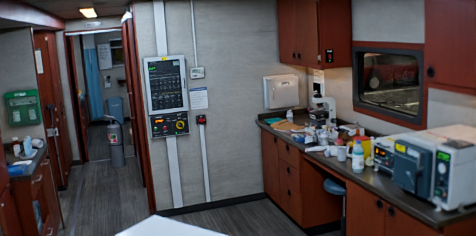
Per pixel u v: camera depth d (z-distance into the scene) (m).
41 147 3.692
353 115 3.663
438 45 2.129
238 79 4.200
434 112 2.678
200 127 4.139
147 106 3.858
